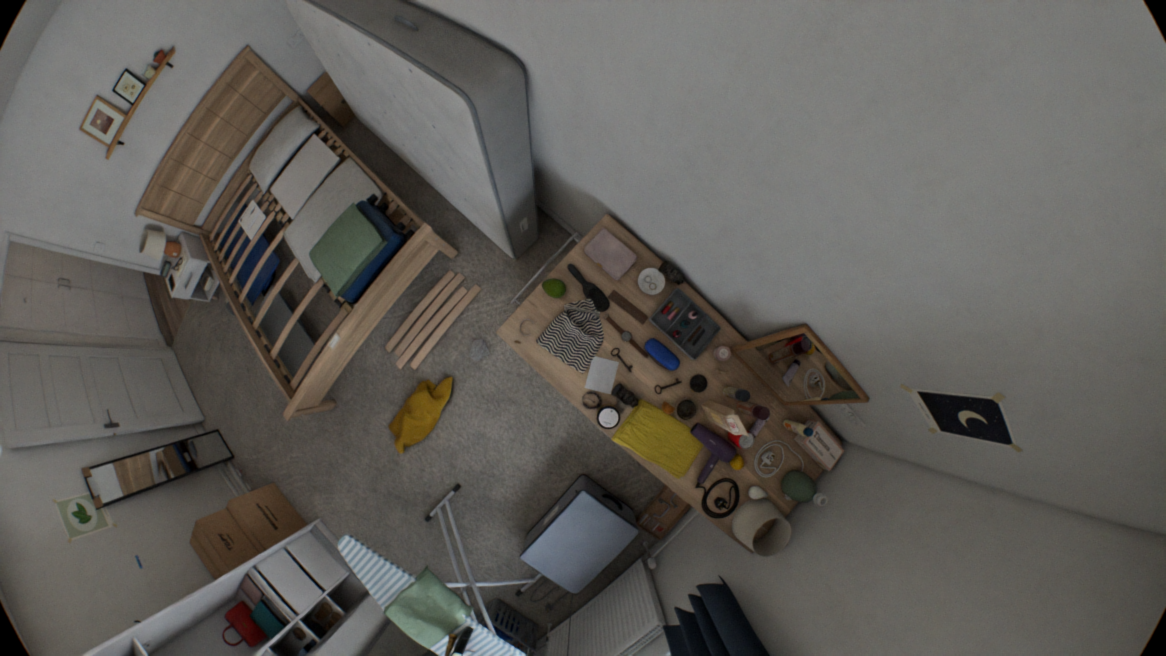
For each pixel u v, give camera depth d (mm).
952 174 289
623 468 2065
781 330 1092
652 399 1355
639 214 1233
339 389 2093
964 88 197
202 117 1289
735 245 917
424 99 994
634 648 1277
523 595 1994
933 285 444
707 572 1453
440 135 1212
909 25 198
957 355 479
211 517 1361
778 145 525
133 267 1337
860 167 420
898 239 453
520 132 1104
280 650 1218
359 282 1653
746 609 1075
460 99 838
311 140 1909
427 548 2015
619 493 2053
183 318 2124
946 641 369
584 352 1367
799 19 302
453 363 2109
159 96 904
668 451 1337
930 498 754
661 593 1575
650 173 942
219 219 1892
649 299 1383
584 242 1399
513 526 2034
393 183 2198
